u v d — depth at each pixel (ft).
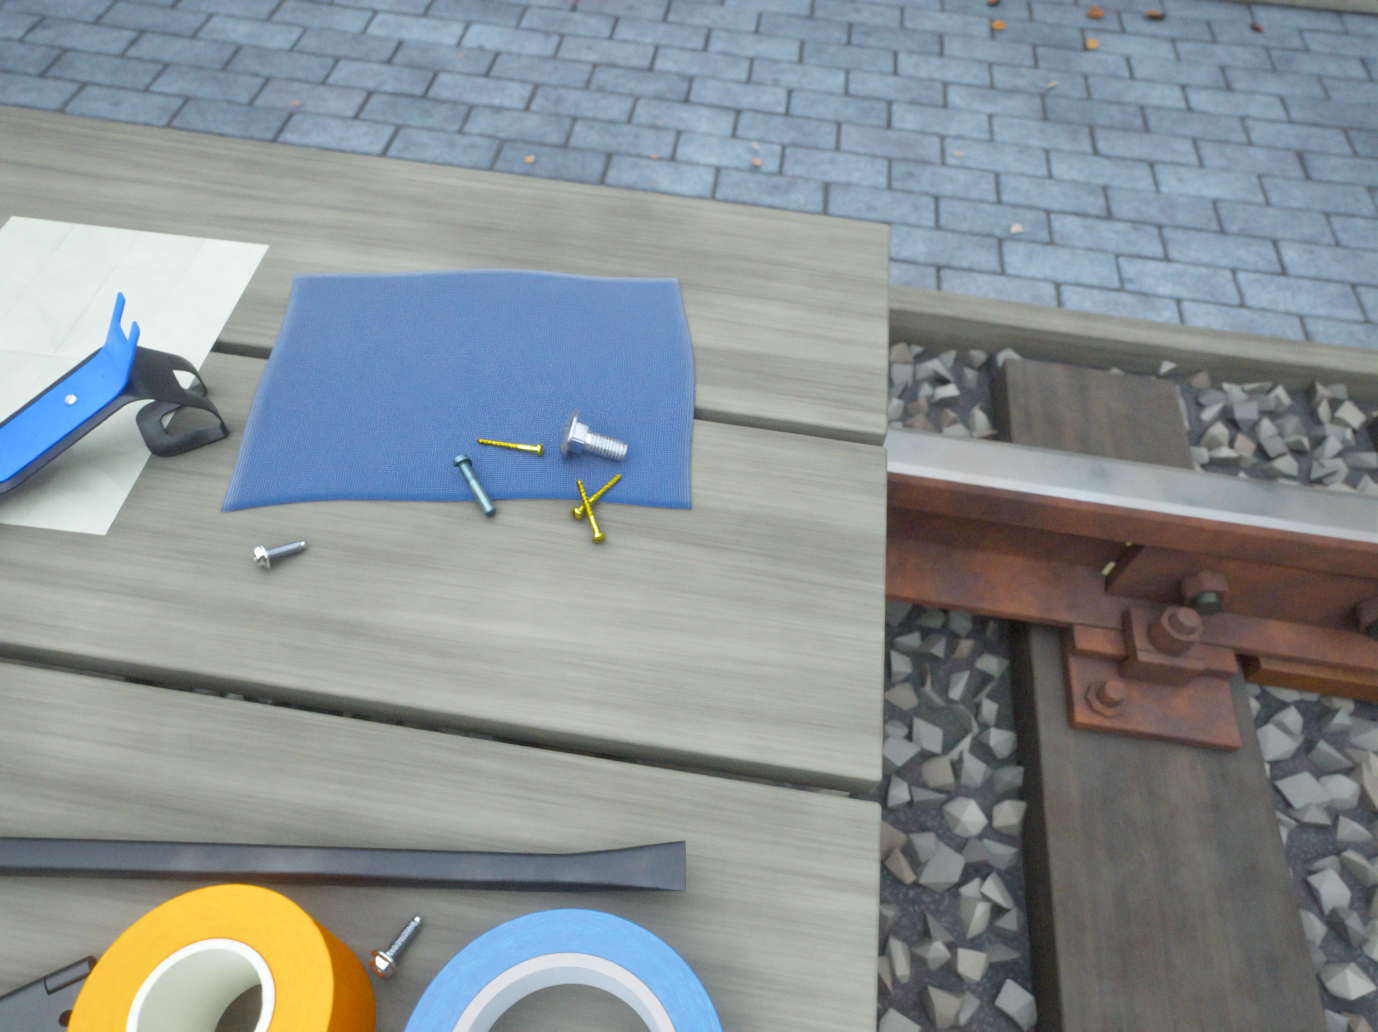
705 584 1.503
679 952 1.183
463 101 5.491
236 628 1.420
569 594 1.481
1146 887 2.476
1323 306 4.759
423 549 1.518
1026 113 5.701
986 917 2.574
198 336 1.774
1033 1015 2.428
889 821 2.739
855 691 1.405
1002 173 5.311
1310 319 4.695
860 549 1.556
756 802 1.300
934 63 5.991
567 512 1.573
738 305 1.894
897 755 2.793
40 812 1.249
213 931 0.980
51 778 1.276
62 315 1.790
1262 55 6.226
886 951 2.503
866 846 1.271
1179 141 5.583
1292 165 5.493
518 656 1.414
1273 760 2.804
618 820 1.277
